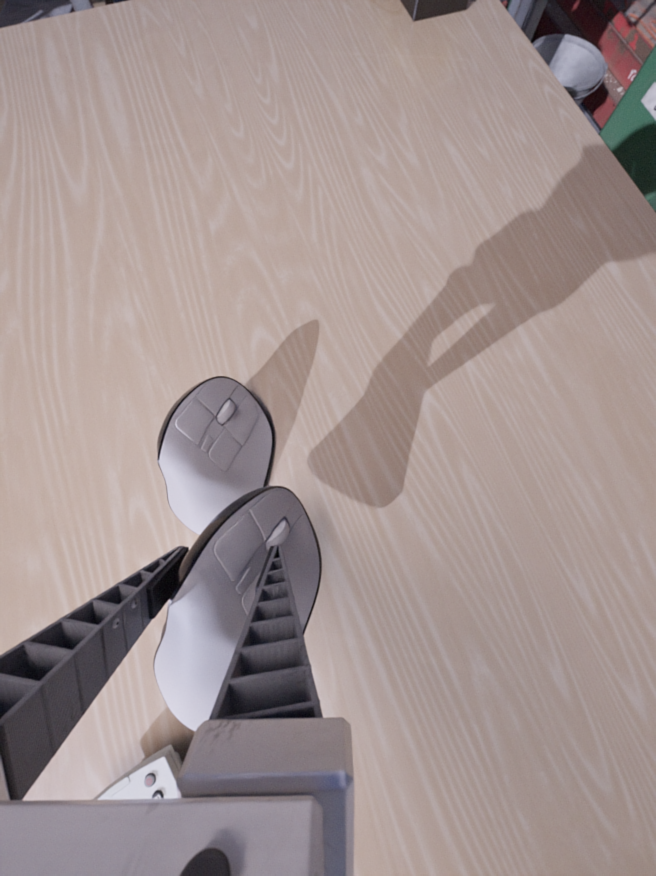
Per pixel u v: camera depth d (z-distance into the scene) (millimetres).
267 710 67
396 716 208
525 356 268
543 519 238
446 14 369
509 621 221
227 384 220
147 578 119
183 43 354
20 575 225
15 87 337
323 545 232
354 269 287
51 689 75
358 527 235
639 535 235
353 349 268
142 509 237
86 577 226
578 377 264
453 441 251
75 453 246
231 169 312
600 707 210
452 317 276
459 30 363
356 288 282
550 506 240
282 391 259
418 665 215
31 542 231
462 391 261
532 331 274
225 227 296
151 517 235
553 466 247
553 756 203
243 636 88
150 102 333
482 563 230
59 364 263
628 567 230
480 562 230
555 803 198
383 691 211
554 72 1338
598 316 278
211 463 201
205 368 263
